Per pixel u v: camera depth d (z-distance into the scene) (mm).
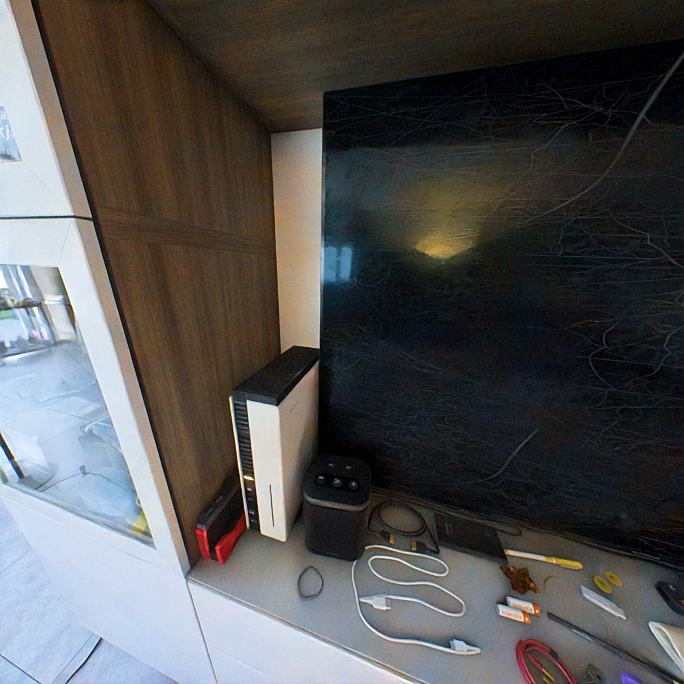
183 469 404
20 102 208
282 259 624
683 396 366
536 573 466
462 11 268
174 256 341
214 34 306
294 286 639
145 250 302
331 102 367
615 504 447
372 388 508
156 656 656
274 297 639
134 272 292
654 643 382
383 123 358
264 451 410
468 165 347
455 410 474
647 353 361
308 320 660
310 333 672
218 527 472
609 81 286
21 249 268
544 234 349
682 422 377
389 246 410
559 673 350
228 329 473
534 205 342
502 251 369
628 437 405
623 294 346
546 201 337
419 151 357
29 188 237
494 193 349
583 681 342
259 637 433
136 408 317
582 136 307
